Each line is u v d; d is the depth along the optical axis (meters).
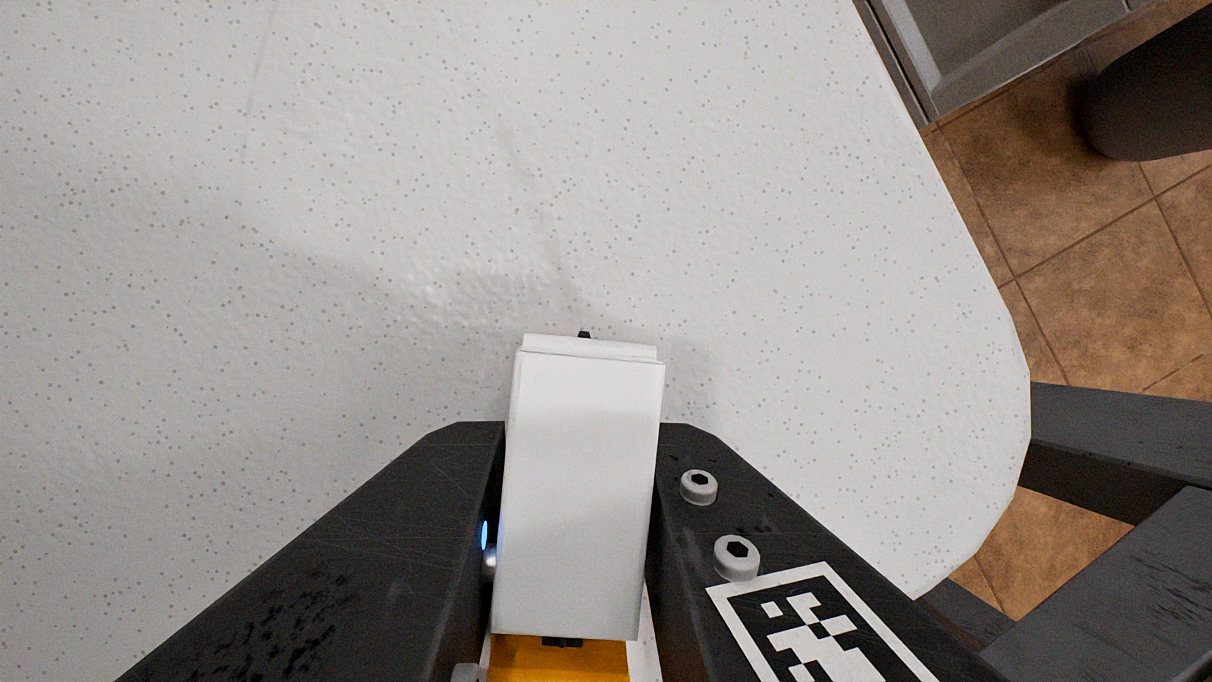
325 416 0.107
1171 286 0.909
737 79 0.110
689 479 0.074
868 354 0.113
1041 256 0.893
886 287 0.113
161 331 0.104
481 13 0.106
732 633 0.052
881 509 0.115
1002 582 0.909
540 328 0.109
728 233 0.111
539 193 0.108
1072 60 0.884
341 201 0.106
